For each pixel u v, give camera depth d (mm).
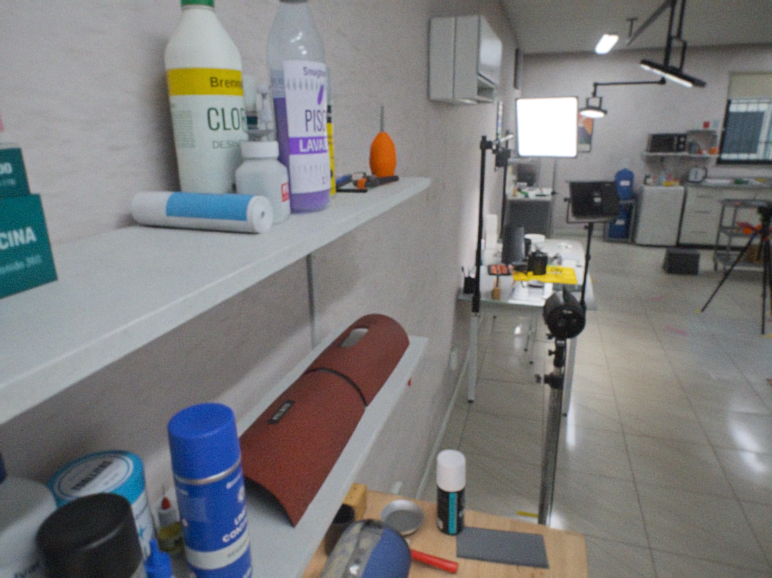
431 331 2500
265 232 553
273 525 638
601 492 2579
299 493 655
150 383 672
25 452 511
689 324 4655
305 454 698
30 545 388
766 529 2334
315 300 1125
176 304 345
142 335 317
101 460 522
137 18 603
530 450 2914
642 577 2099
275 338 989
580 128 7777
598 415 3248
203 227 561
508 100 5777
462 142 2940
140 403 658
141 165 627
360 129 1342
